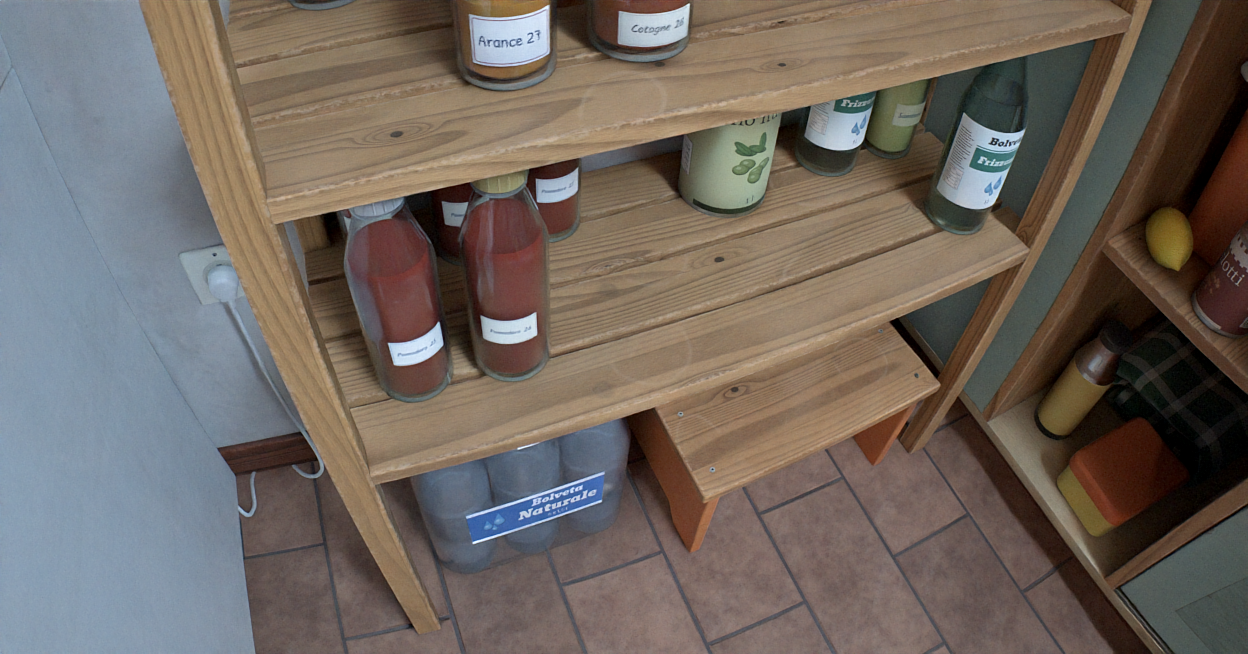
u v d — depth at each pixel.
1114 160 0.691
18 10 0.560
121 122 0.659
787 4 0.552
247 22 0.549
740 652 0.804
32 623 0.344
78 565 0.427
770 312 0.698
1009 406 0.950
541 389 0.639
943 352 1.043
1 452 0.380
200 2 0.311
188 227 0.753
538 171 0.726
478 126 0.434
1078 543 0.774
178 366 0.865
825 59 0.487
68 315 0.553
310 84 0.475
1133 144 0.661
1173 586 0.640
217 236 0.772
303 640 0.821
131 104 0.652
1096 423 0.917
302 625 0.839
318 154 0.416
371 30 0.530
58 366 0.506
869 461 1.016
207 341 0.856
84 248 0.626
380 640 0.829
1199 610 0.614
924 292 0.705
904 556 0.884
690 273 0.744
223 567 0.751
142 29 0.615
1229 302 0.579
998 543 0.874
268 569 0.902
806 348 0.670
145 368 0.714
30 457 0.416
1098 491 0.763
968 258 0.738
